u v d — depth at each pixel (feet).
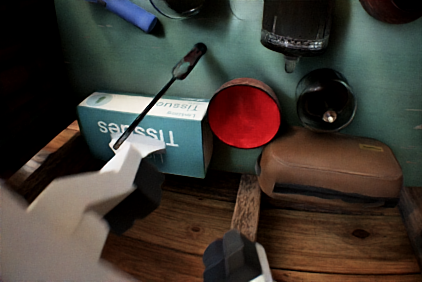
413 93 1.234
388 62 1.213
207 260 0.273
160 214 1.923
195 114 1.361
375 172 1.077
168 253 1.611
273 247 1.645
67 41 1.599
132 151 0.240
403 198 1.770
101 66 1.607
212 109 1.370
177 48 1.445
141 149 1.404
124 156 0.225
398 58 1.193
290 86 1.382
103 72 1.620
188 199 2.075
